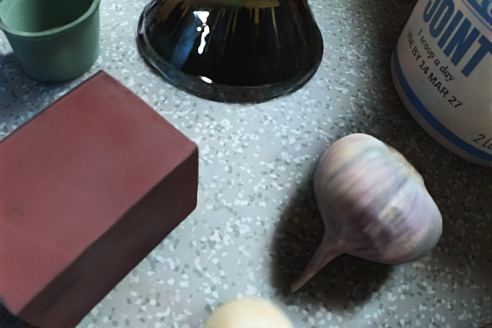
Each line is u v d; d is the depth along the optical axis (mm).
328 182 143
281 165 188
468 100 181
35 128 118
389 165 136
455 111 191
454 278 171
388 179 132
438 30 181
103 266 122
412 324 157
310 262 155
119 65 204
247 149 189
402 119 218
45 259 99
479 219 191
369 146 140
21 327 130
